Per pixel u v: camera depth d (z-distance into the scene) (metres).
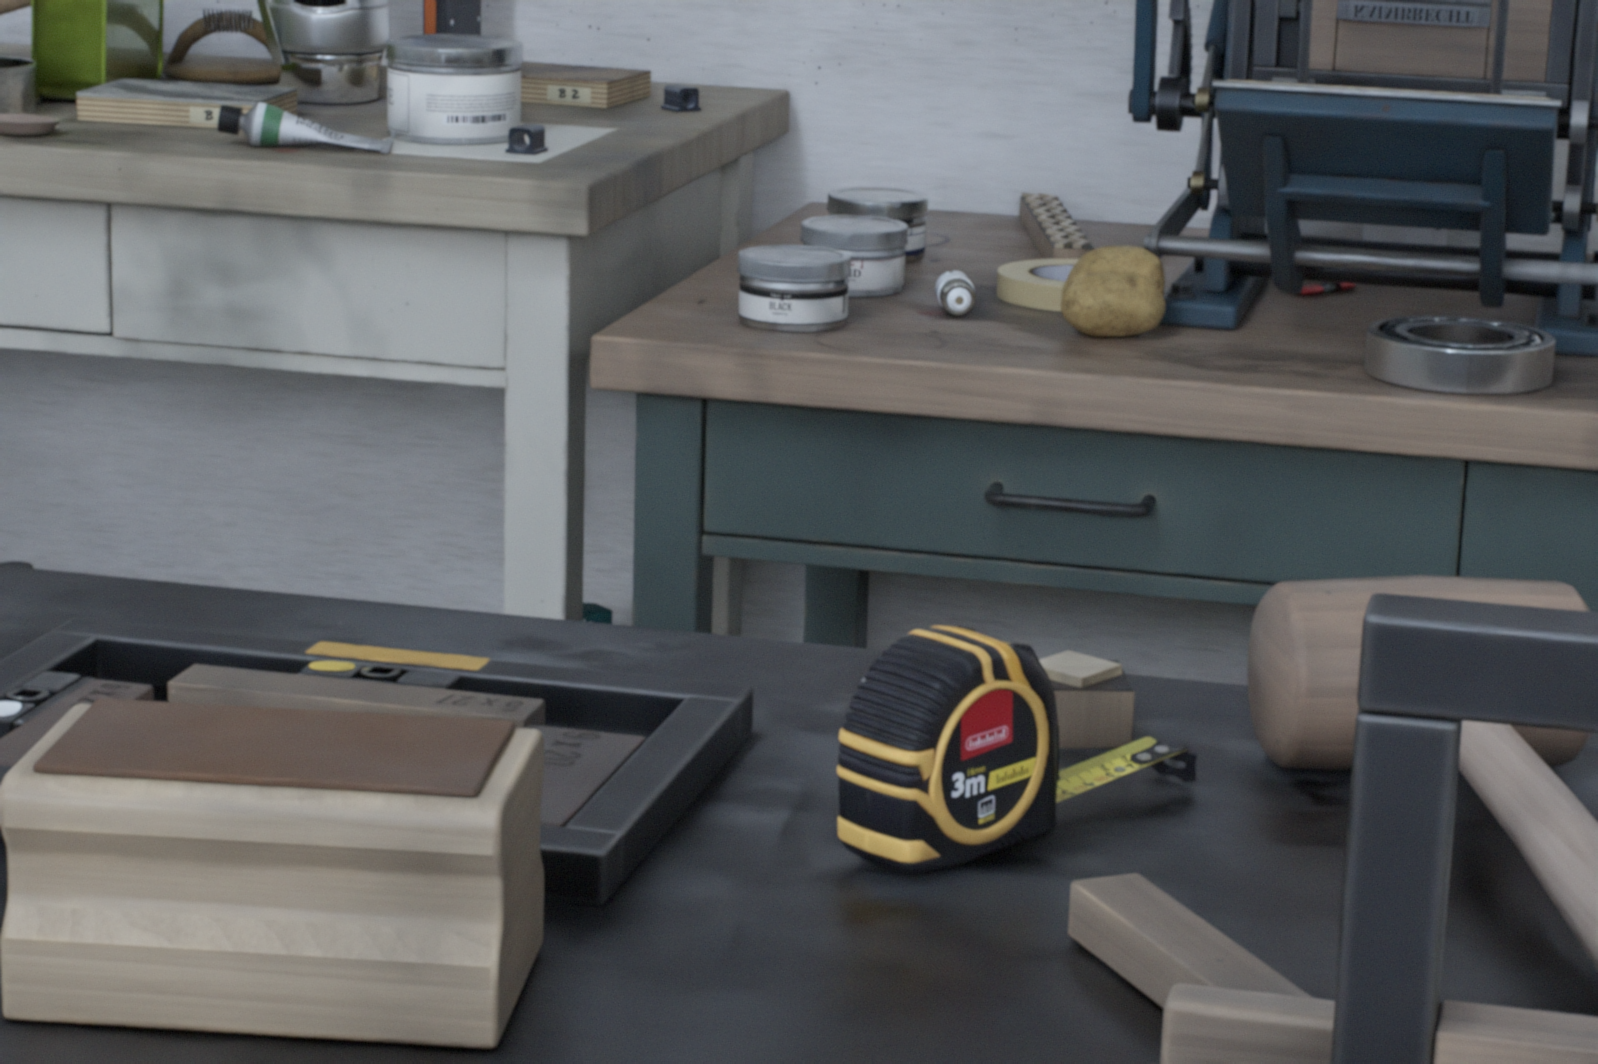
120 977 0.830
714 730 1.032
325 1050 0.826
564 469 2.560
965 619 3.151
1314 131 2.309
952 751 0.947
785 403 2.408
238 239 2.583
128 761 0.831
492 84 2.632
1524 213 2.377
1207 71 2.564
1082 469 2.409
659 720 1.069
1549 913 0.944
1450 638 0.568
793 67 3.066
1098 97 3.008
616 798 0.966
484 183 2.484
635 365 2.426
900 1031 0.848
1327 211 2.423
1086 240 2.757
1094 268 2.469
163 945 0.828
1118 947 0.886
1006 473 2.422
